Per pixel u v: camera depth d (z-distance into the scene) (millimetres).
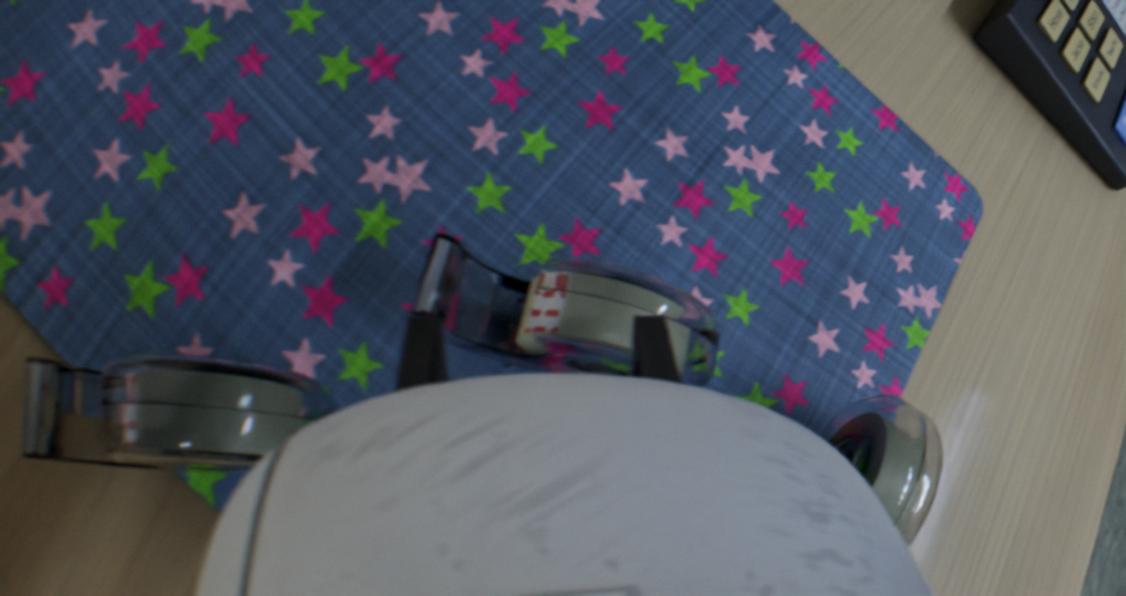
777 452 59
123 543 78
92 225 87
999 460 357
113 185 95
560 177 231
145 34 106
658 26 278
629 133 257
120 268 95
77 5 82
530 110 226
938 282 360
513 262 210
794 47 333
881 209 346
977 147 416
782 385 279
